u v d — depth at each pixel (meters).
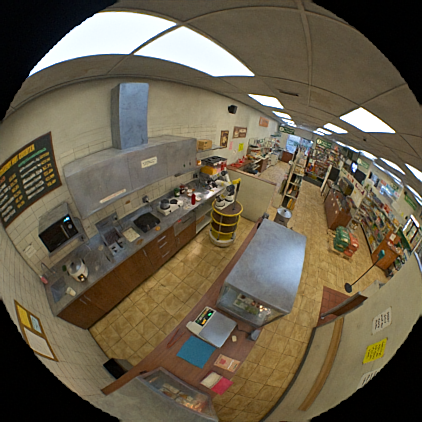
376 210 3.206
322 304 1.872
